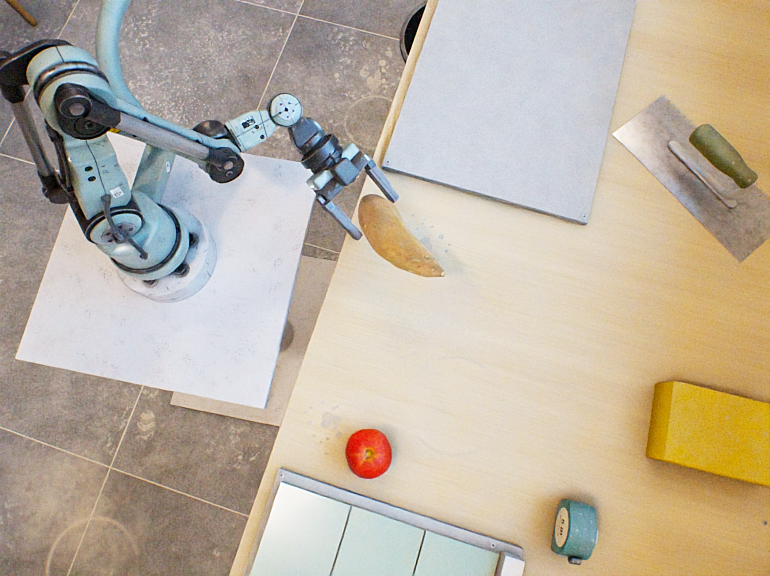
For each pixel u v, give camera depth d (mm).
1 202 1722
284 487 717
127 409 1551
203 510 1479
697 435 694
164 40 1867
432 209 837
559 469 738
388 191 743
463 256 817
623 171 849
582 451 744
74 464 1514
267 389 794
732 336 780
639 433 748
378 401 765
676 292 798
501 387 767
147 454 1519
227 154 608
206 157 580
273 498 723
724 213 827
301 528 703
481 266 813
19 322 1621
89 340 816
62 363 807
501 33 901
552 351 779
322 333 791
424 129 858
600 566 707
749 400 704
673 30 914
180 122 1784
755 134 862
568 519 670
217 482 1498
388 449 707
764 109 873
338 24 1872
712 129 779
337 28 1867
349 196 1708
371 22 1871
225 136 651
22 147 1771
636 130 865
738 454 687
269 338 813
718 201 832
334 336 789
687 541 712
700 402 704
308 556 695
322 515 707
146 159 793
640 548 711
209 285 835
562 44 895
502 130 856
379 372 775
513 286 804
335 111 1785
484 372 773
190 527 1469
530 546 714
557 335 785
